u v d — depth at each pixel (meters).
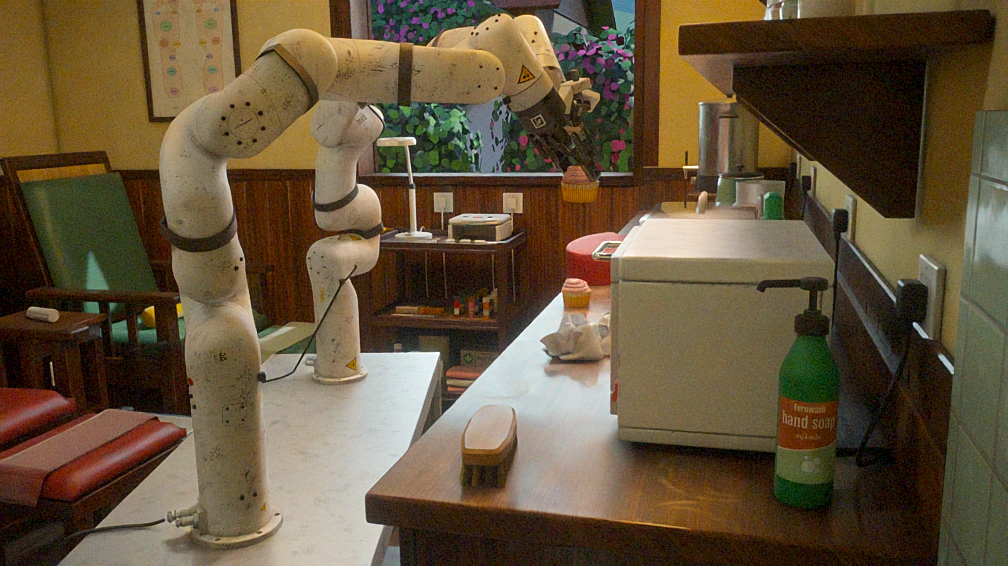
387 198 3.763
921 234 0.936
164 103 3.973
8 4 3.886
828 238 1.750
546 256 3.614
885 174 0.946
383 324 3.350
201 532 1.174
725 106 2.928
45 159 3.520
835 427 0.845
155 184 4.076
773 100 0.964
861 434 1.050
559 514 0.860
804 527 0.821
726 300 0.948
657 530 0.831
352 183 1.809
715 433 0.983
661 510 0.862
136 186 4.107
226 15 3.803
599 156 4.680
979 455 0.641
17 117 3.954
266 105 1.043
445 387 3.472
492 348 3.532
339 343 1.854
